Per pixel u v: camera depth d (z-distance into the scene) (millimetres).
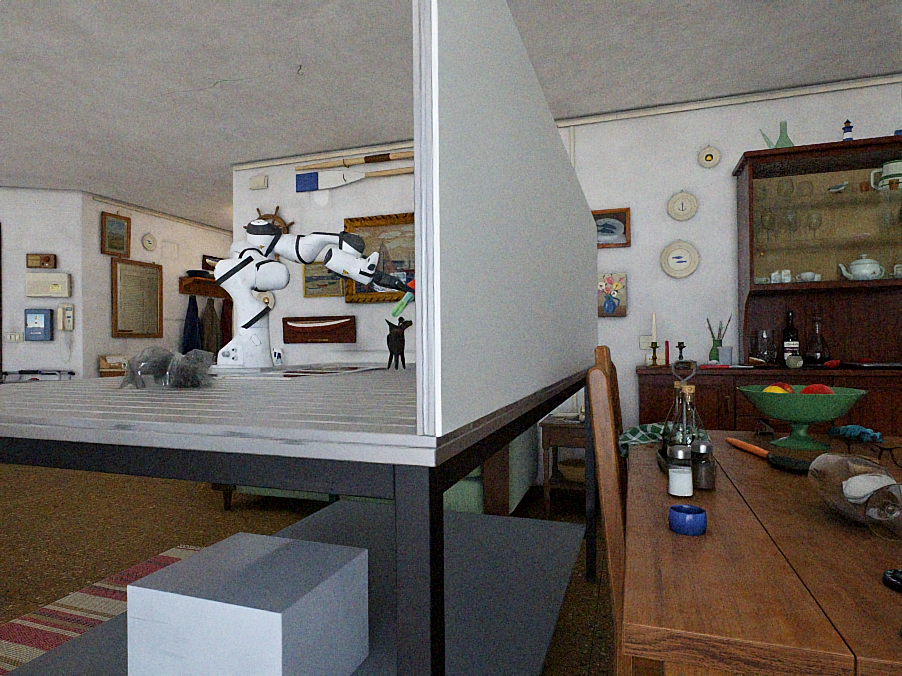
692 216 3279
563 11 2371
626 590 558
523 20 2435
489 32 697
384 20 2424
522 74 889
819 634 471
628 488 946
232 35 2530
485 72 676
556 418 3260
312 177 4034
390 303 3906
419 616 533
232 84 3004
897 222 2928
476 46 640
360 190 3983
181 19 2402
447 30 545
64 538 2860
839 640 461
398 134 3743
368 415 677
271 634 1037
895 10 2388
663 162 3331
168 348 5919
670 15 2408
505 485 2723
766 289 2844
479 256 643
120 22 2420
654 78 2983
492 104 707
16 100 3173
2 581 2340
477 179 638
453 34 562
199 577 1195
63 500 3570
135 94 3112
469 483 2816
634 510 822
